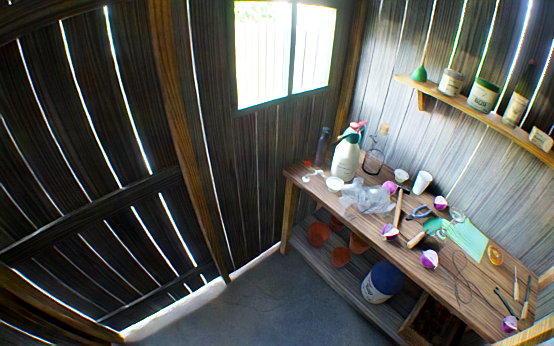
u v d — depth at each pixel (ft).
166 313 4.100
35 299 1.591
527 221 1.962
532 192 1.838
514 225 2.167
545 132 1.505
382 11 2.743
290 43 2.622
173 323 3.933
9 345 0.921
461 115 2.722
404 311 3.611
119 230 2.469
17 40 0.829
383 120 3.652
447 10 1.988
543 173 1.644
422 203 3.190
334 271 4.438
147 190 2.441
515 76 1.637
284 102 3.144
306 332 3.992
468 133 2.495
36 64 1.052
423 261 2.270
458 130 2.613
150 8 1.394
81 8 1.066
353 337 3.847
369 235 2.753
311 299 4.588
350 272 4.406
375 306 3.772
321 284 4.876
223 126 2.719
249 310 4.355
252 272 5.092
